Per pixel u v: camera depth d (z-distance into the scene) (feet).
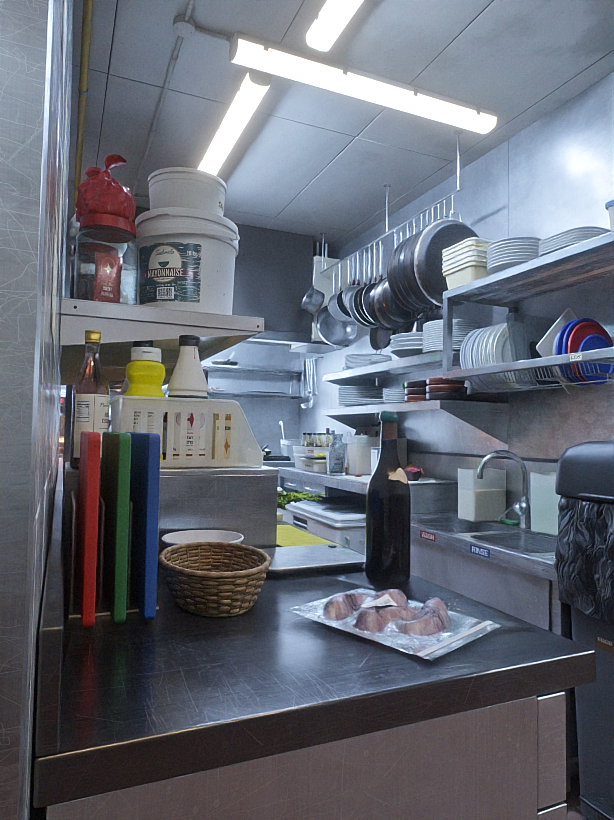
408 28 6.899
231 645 2.219
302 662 2.066
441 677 1.958
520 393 8.996
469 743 1.991
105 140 9.691
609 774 5.176
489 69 7.649
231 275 4.705
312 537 4.472
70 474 3.408
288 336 13.825
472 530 9.002
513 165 9.308
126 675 1.933
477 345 8.216
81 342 3.988
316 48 6.905
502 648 2.234
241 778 1.660
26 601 0.820
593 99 7.916
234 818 1.648
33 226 0.817
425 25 6.844
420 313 10.702
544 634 2.400
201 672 1.967
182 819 1.589
